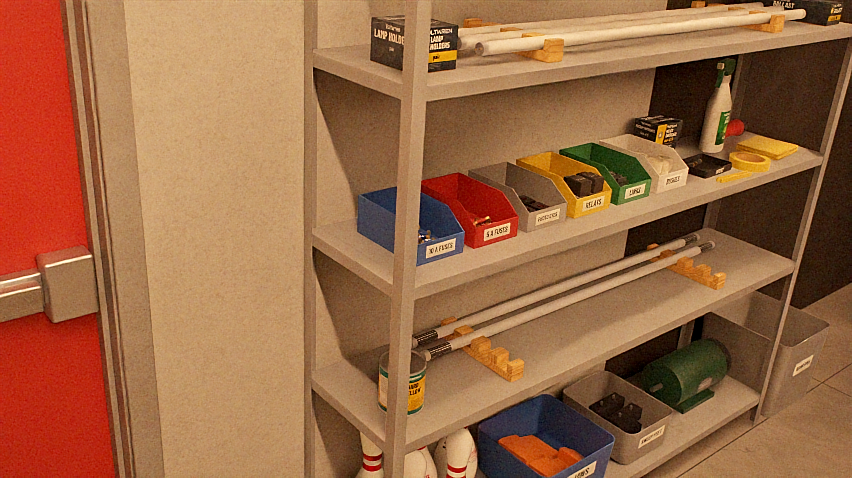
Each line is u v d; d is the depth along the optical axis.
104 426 1.705
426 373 1.925
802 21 2.306
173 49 1.441
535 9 1.969
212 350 1.719
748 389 2.845
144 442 1.674
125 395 1.624
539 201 1.920
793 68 2.865
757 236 3.144
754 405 2.801
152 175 1.499
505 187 1.821
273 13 1.539
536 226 1.814
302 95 1.641
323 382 1.868
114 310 1.545
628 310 2.264
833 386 3.113
